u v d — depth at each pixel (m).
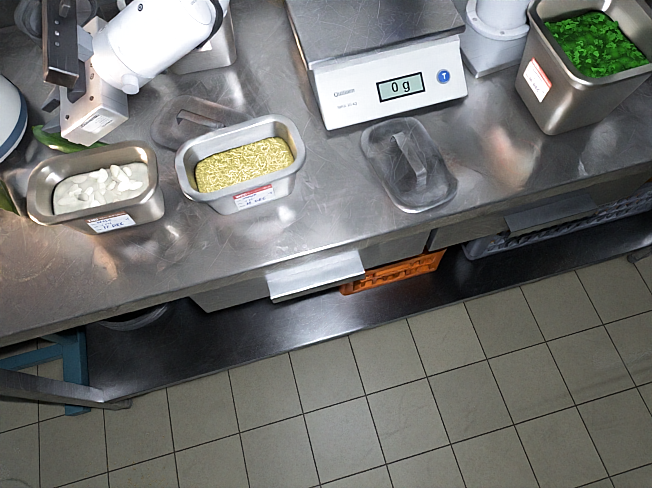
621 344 1.435
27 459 1.369
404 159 0.718
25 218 0.708
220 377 1.442
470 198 0.691
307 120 0.761
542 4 0.648
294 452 1.349
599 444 1.326
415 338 1.467
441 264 1.351
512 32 0.787
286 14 0.860
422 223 0.682
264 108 0.774
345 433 1.364
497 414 1.368
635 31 0.645
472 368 1.424
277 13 0.862
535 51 0.666
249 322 1.304
